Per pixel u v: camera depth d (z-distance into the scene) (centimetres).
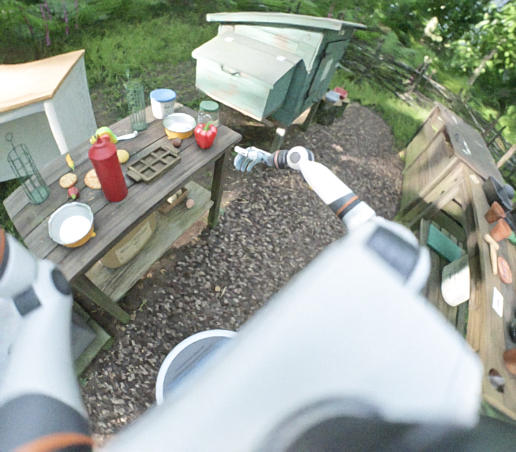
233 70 125.2
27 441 10.7
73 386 18.2
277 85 130.8
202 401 9.4
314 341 11.9
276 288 143.3
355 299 13.9
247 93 133.7
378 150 273.6
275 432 8.7
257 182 193.1
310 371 10.9
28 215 59.6
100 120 201.3
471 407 10.2
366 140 281.2
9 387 13.0
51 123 84.9
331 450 5.7
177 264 138.8
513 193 103.5
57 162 73.6
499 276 72.5
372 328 13.0
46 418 12.1
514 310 63.5
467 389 11.0
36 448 10.7
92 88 233.8
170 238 117.3
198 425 8.6
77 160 76.1
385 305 14.1
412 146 275.9
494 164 175.4
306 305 13.1
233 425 8.8
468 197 114.5
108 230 64.0
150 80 261.6
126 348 106.0
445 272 130.8
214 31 446.1
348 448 5.5
